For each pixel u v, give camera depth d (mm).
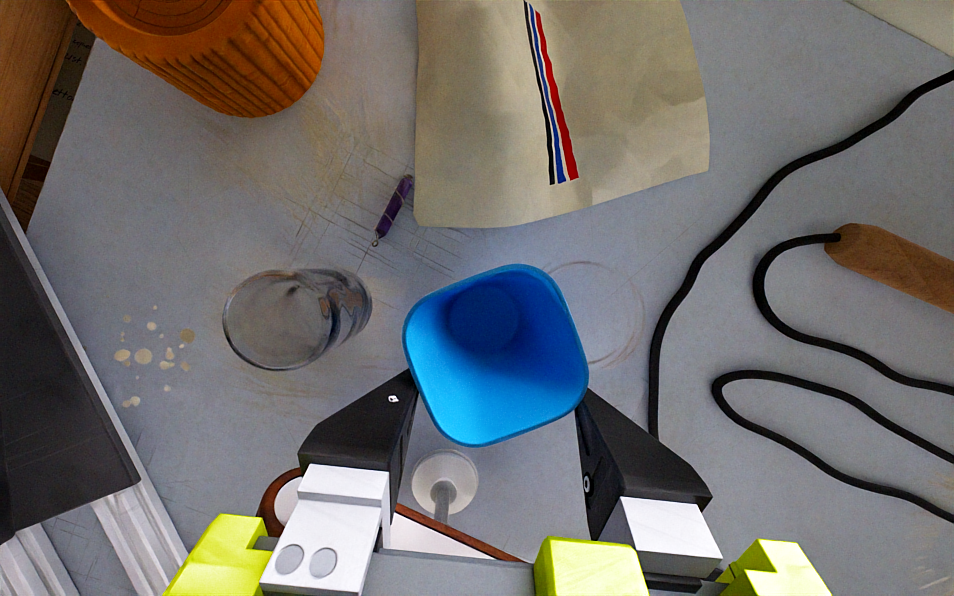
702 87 212
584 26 218
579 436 144
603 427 129
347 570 85
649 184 227
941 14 217
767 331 244
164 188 223
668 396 245
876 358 248
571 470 247
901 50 232
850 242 220
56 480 208
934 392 251
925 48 232
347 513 96
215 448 237
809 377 247
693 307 240
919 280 215
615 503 107
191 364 232
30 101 248
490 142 199
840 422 251
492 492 246
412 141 226
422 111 219
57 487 208
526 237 233
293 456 239
